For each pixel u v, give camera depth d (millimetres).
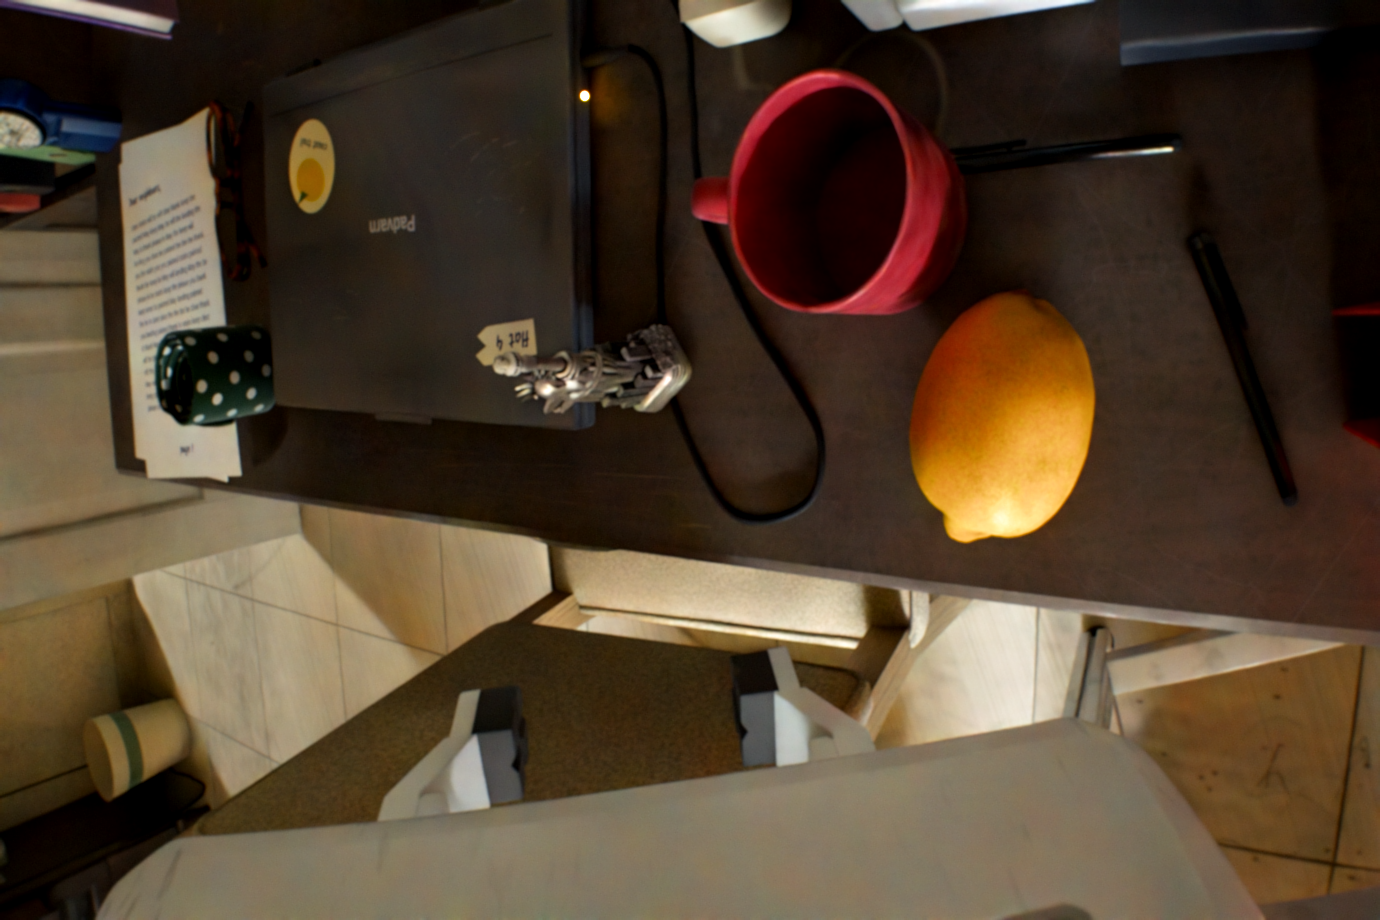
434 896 130
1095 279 350
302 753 613
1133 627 1019
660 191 459
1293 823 931
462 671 707
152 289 797
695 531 477
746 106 430
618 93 472
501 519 561
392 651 1837
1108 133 340
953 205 348
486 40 490
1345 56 287
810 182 395
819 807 140
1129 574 355
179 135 740
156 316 798
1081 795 135
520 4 473
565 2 456
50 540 1469
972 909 120
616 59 470
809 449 432
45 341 1486
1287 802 934
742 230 341
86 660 2485
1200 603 340
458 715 185
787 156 364
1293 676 920
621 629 1471
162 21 720
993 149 361
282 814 534
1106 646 958
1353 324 298
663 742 549
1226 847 977
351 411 638
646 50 459
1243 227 316
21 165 1130
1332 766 902
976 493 323
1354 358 299
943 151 350
